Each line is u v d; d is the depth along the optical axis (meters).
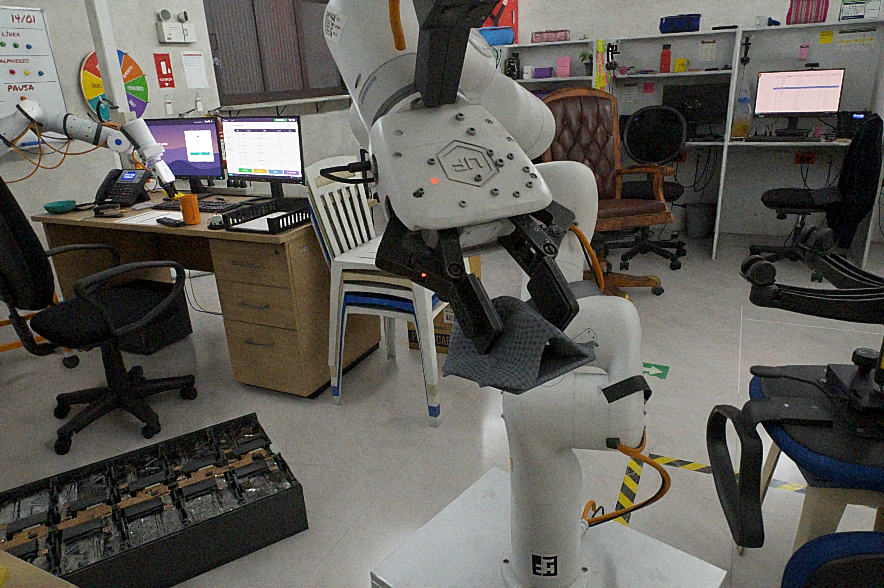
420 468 2.101
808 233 1.405
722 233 4.693
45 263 2.004
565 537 0.796
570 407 0.728
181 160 3.058
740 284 3.628
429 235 0.384
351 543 1.780
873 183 3.297
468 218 0.365
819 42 4.047
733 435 2.189
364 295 2.358
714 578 0.842
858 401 1.256
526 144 0.711
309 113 6.207
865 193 3.318
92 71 4.066
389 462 2.142
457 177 0.379
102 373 2.933
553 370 0.340
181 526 1.685
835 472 1.164
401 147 0.386
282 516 1.785
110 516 1.738
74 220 2.750
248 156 2.872
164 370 2.929
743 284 3.626
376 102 0.418
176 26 4.584
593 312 0.773
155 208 2.876
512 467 0.796
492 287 3.802
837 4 5.508
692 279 3.753
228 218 2.398
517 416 0.744
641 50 4.529
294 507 1.799
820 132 4.213
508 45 4.831
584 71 4.751
